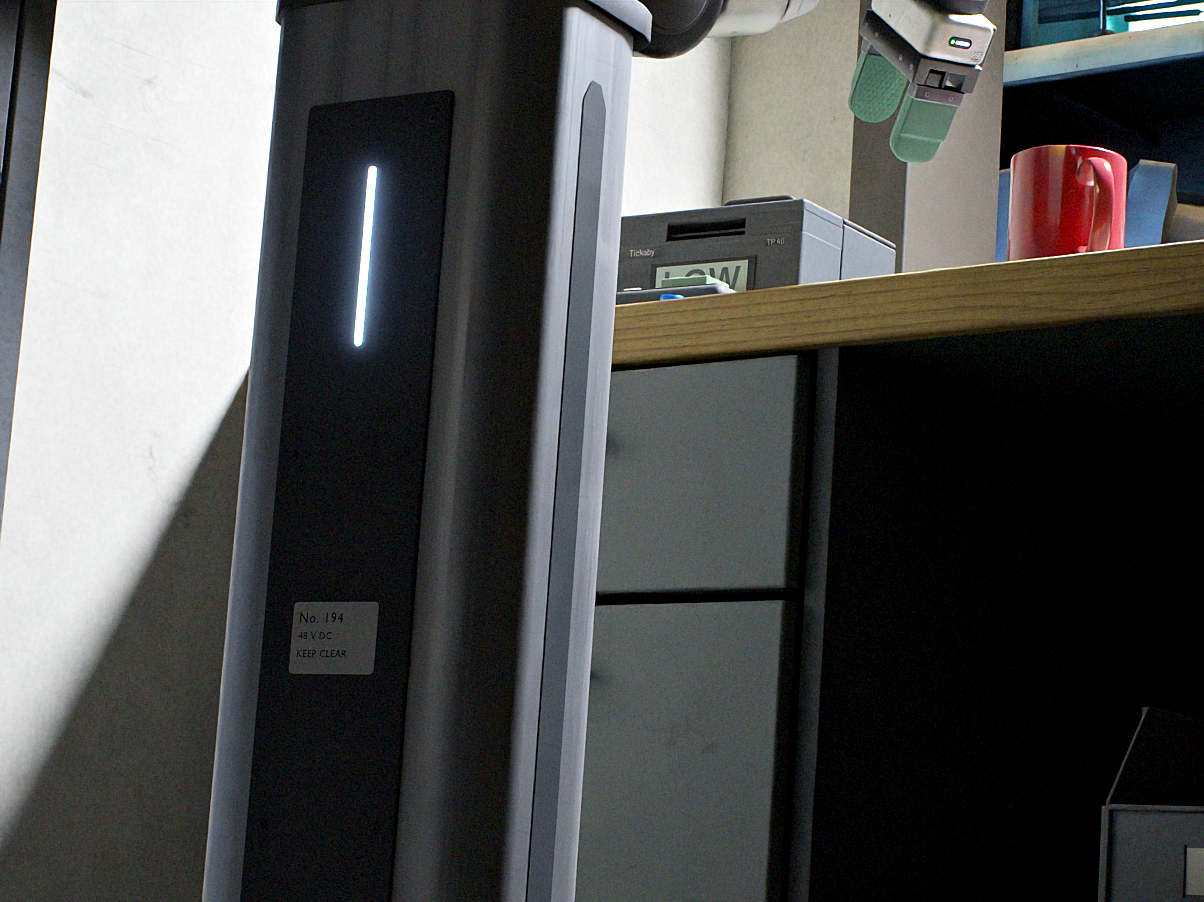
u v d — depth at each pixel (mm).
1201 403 2072
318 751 1225
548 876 1228
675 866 1942
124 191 2181
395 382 1239
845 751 1937
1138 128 6310
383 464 1234
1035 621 2154
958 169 2749
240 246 2278
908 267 2667
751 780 1915
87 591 2132
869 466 1979
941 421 2059
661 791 1960
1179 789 1916
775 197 2412
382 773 1205
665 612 1985
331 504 1245
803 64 2781
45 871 2085
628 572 2012
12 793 2064
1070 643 2196
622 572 2016
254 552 1266
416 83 1265
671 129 2752
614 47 1297
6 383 1562
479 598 1208
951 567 2060
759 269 2313
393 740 1205
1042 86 6008
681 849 1941
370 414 1243
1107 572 2250
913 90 2016
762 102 2804
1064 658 2187
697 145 2786
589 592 1266
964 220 2754
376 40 1281
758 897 1894
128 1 2194
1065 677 2187
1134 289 1795
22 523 2085
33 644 2087
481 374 1224
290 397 1267
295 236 1285
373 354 1248
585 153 1271
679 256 2361
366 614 1224
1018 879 2115
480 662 1204
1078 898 2187
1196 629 2370
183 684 2205
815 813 1905
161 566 2193
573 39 1265
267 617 1252
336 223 1272
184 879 2195
